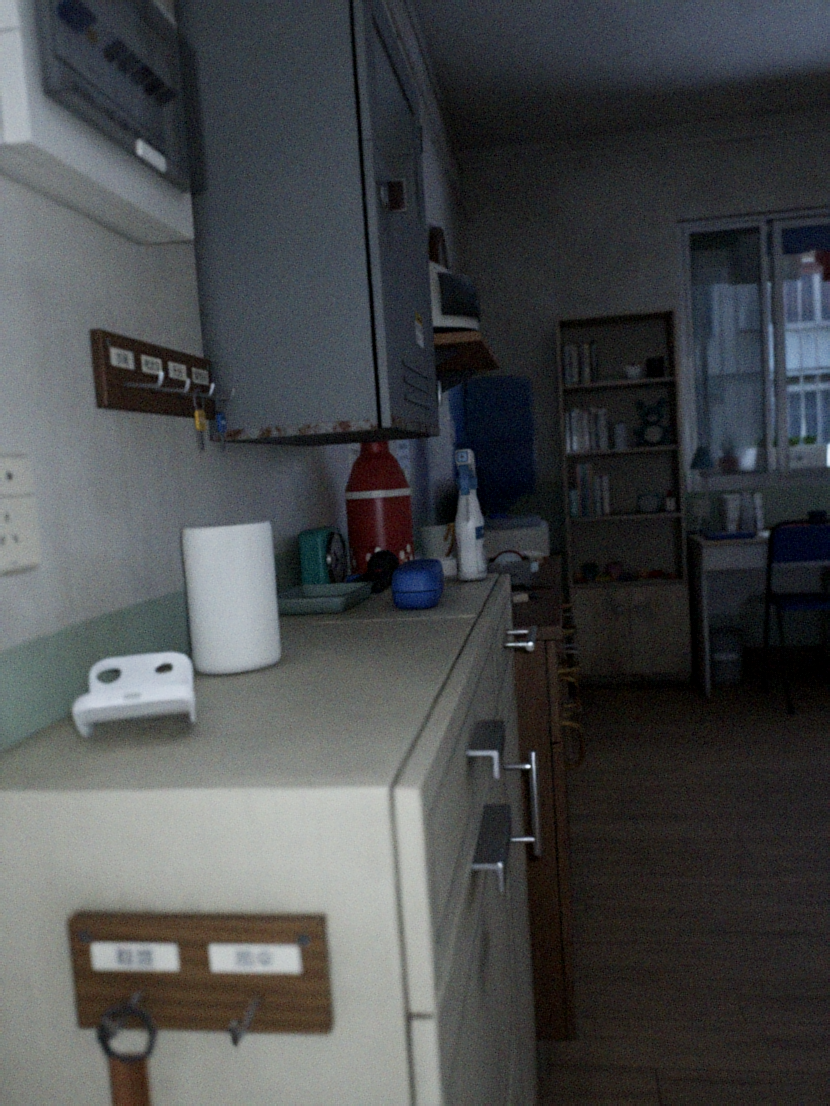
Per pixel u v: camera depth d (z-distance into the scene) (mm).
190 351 1074
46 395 765
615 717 4077
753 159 4520
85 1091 593
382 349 1080
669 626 4502
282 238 1084
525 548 2827
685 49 3700
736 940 2170
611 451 4509
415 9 3233
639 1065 1750
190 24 1076
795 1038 1798
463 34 3444
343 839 551
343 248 1075
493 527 2853
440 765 632
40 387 757
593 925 2283
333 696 774
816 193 4493
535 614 1730
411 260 1316
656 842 2743
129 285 927
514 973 1198
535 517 2917
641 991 1989
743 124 4512
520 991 1290
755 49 3744
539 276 4723
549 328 4741
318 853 554
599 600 4539
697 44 3662
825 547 4020
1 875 587
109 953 567
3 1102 603
